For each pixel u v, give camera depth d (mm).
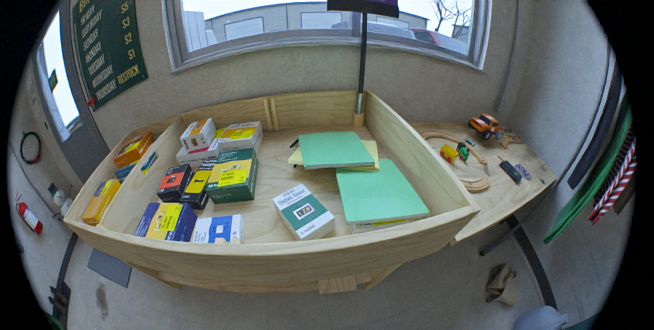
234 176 418
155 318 458
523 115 691
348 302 701
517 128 773
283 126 707
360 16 501
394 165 464
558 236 368
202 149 521
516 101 726
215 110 606
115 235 164
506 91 686
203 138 506
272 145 625
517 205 359
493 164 527
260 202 432
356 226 335
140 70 408
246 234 361
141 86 462
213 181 405
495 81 645
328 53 563
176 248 178
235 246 193
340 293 740
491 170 499
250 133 560
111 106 445
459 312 543
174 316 518
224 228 337
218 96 604
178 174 426
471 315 503
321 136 587
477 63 612
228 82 576
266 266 214
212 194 397
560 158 410
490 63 572
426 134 660
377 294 720
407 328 554
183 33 419
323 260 216
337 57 577
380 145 599
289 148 608
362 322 614
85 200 245
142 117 556
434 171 327
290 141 641
